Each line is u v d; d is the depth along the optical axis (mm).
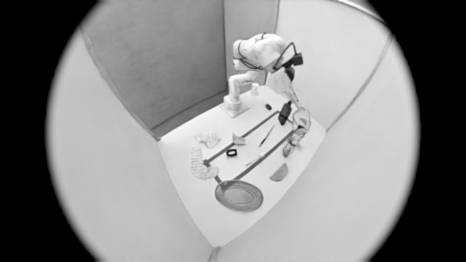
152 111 1612
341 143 351
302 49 613
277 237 213
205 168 589
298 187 445
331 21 315
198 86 1930
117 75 871
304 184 412
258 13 840
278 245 175
